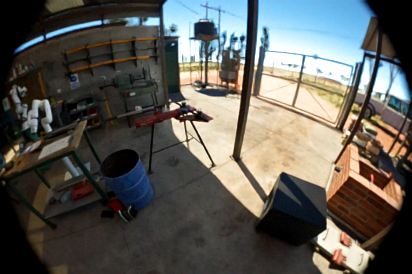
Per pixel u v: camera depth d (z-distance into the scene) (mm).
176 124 2733
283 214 722
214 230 1001
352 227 694
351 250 495
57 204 781
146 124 1247
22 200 412
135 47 2304
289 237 776
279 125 2761
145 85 2814
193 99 4320
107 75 2413
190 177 1540
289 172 1561
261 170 1624
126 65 2580
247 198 1280
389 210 372
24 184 922
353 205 720
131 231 927
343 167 1048
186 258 785
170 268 705
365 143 1604
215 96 4675
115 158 1137
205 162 1769
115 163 1148
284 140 2233
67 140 733
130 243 830
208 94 4919
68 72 1755
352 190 739
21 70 946
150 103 3394
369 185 619
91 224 884
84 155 1762
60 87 1806
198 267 727
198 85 6006
